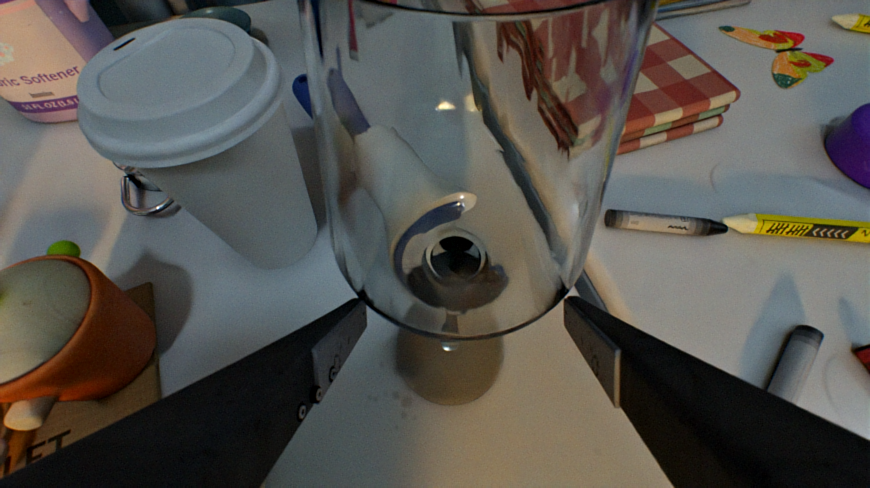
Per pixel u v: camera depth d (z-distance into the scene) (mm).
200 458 50
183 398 64
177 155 166
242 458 59
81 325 191
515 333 257
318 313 267
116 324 210
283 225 248
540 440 223
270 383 69
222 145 172
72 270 204
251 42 187
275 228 244
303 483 213
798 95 384
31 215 317
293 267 287
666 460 62
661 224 289
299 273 284
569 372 243
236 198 206
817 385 237
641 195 319
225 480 55
